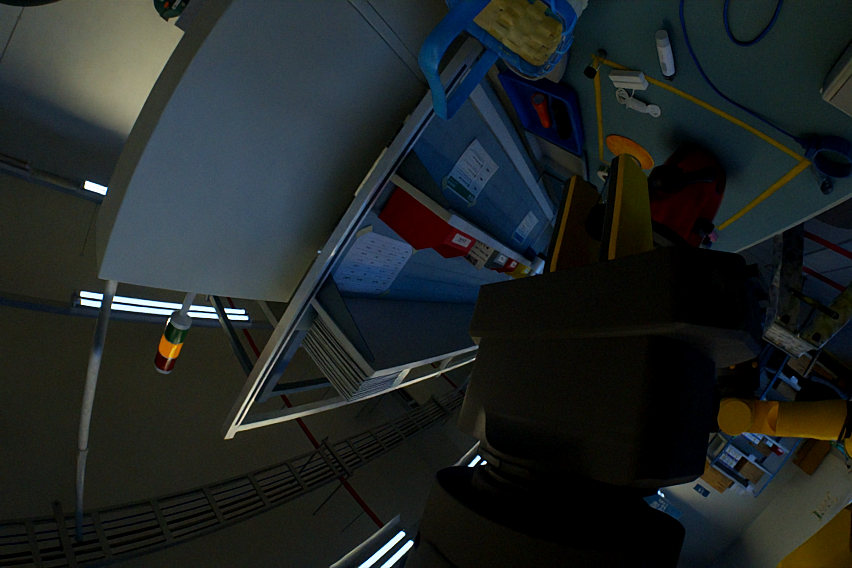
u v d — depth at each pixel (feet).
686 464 0.209
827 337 2.274
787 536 5.629
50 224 6.147
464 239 2.416
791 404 1.190
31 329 3.870
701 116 1.327
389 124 2.575
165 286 1.780
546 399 0.305
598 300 0.309
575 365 0.300
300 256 2.594
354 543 5.164
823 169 0.866
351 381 2.174
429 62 0.855
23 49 5.168
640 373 0.239
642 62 1.323
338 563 3.066
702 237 1.467
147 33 8.156
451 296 4.440
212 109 1.545
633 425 0.218
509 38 1.392
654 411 0.215
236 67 1.528
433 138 2.497
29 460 2.241
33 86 5.901
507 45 1.397
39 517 1.319
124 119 8.913
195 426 5.434
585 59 1.615
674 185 1.469
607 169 2.710
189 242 1.798
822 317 2.399
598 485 0.223
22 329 3.679
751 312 0.224
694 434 0.226
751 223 1.713
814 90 0.715
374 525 5.887
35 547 1.040
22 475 1.977
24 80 5.580
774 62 0.778
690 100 1.295
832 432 0.910
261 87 1.694
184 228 1.732
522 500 0.240
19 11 4.561
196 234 1.814
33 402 2.975
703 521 8.887
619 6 1.117
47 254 5.454
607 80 1.650
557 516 0.218
